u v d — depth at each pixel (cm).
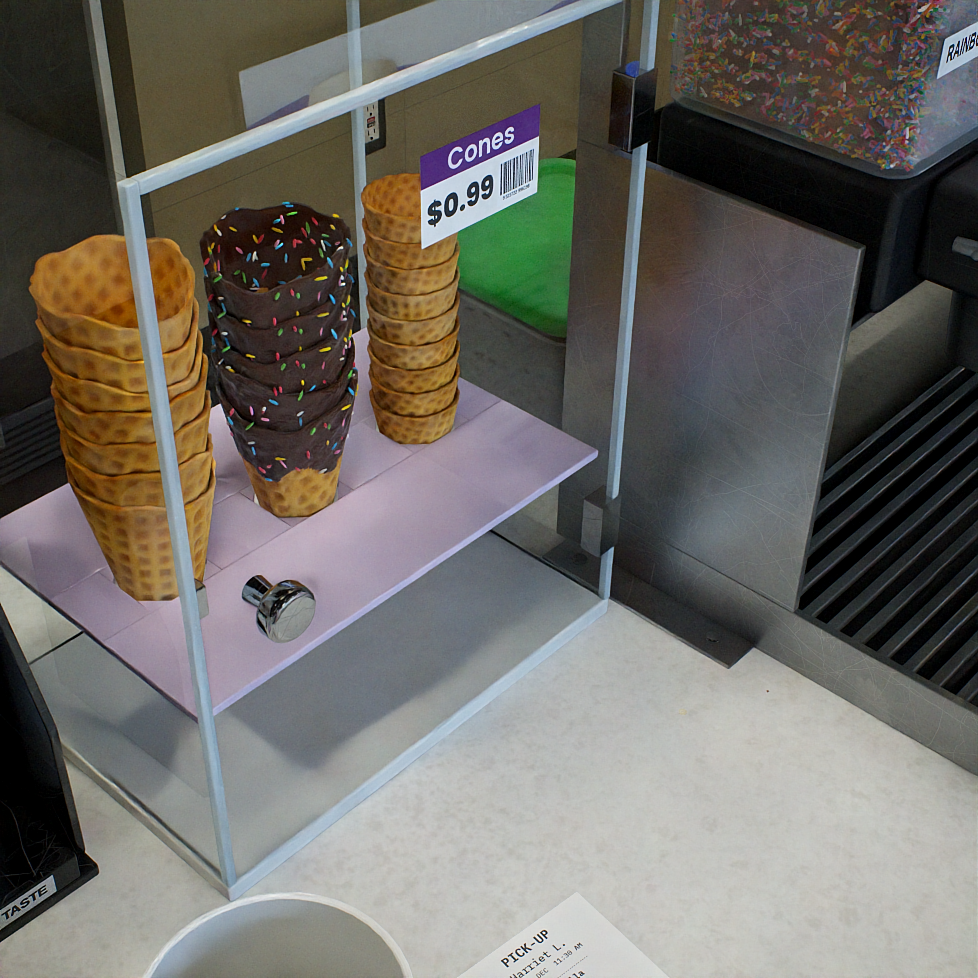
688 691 83.5
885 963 69.8
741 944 70.5
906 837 75.6
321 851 74.4
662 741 80.5
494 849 74.7
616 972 69.1
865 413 105.1
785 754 79.9
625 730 81.1
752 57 72.1
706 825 76.0
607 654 85.7
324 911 63.2
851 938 70.8
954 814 76.8
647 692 83.4
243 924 63.4
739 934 70.9
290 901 63.2
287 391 71.2
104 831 75.3
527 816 76.4
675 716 82.0
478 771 78.7
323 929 63.8
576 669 84.7
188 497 68.3
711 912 71.9
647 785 78.1
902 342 112.5
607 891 72.8
